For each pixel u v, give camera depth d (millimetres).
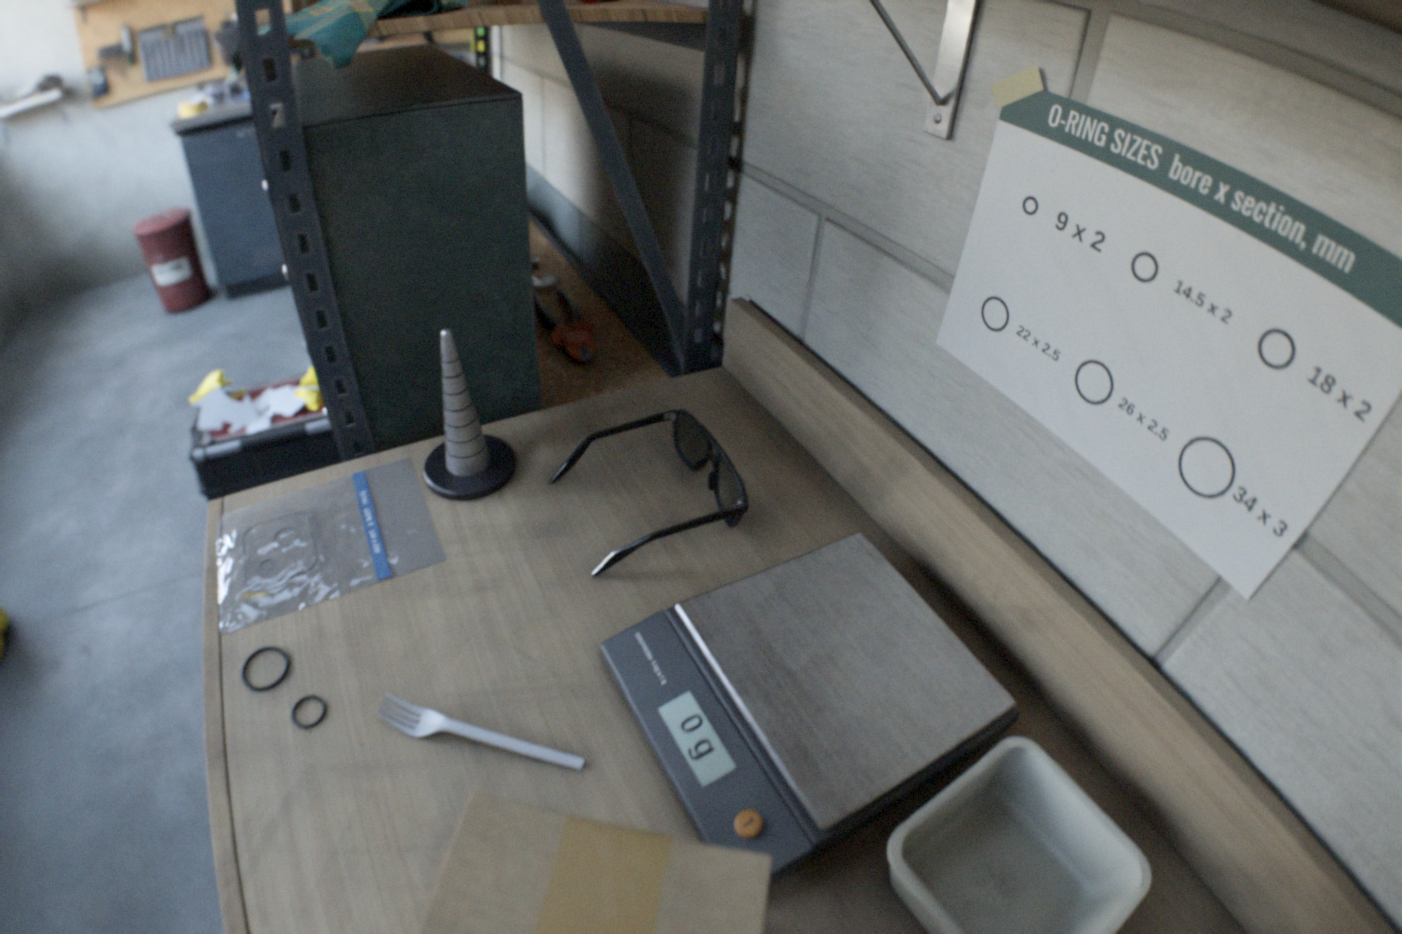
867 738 399
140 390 2148
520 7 519
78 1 1906
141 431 1964
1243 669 337
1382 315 226
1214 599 353
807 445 677
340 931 309
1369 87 199
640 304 1036
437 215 600
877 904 353
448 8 476
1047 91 358
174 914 912
